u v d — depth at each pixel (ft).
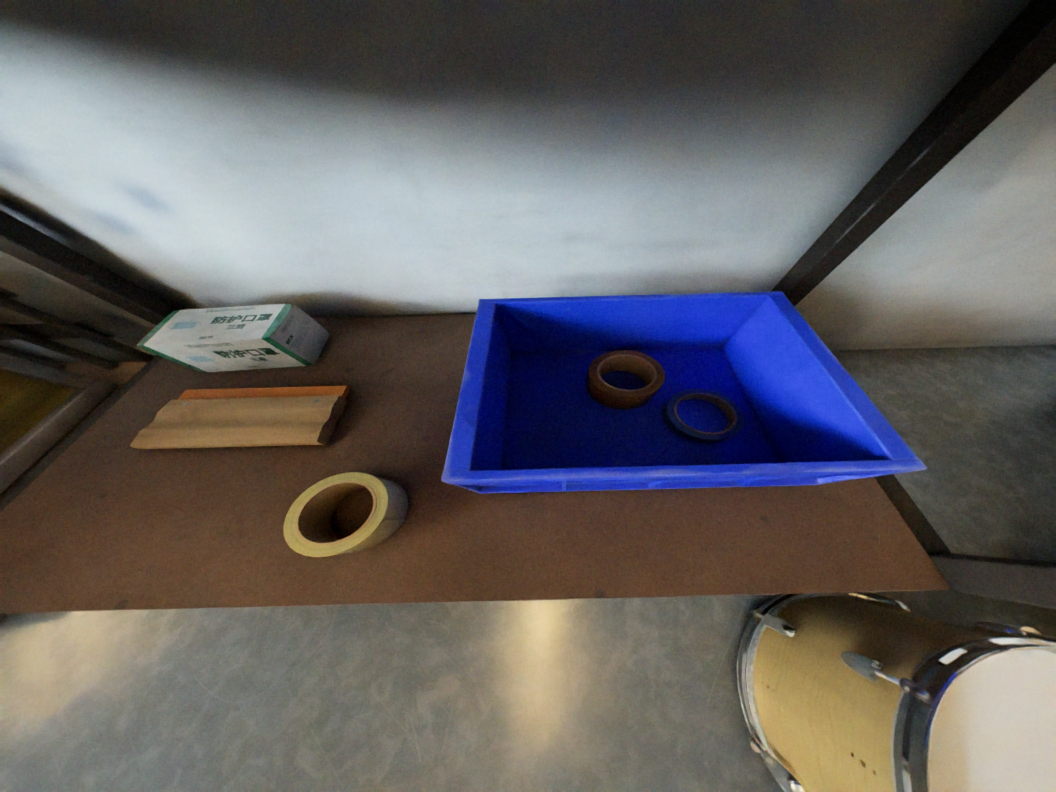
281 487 1.209
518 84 0.922
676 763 1.152
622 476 0.778
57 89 0.908
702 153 1.108
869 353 2.436
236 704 1.267
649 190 1.229
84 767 1.168
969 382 2.241
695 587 0.984
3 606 0.981
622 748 1.177
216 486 1.216
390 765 1.159
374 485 1.060
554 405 1.388
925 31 0.840
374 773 1.148
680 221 1.360
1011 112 1.016
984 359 2.378
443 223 1.342
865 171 1.180
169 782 1.142
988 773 0.693
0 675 1.334
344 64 0.873
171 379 1.570
